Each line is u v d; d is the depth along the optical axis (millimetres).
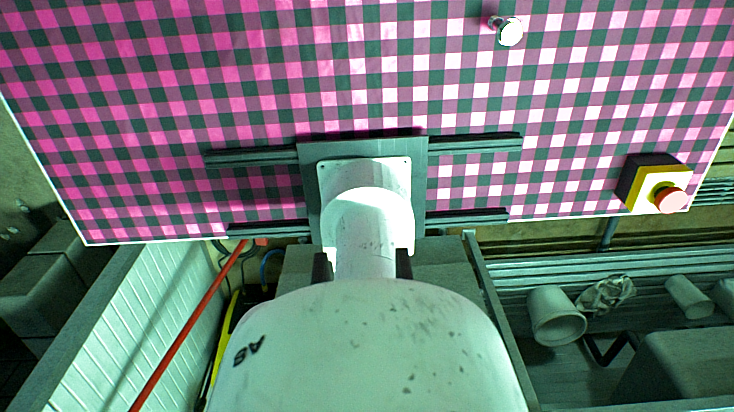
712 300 1819
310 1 458
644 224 1837
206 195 607
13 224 1726
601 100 538
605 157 590
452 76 514
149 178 587
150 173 582
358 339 83
